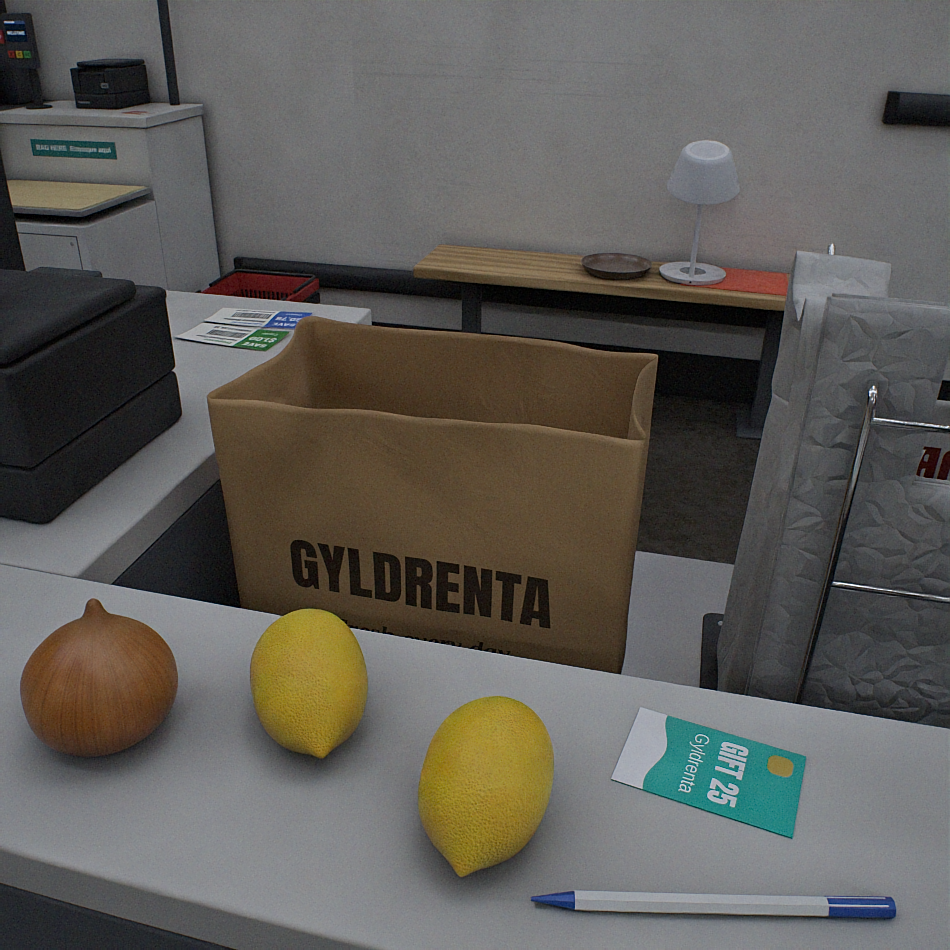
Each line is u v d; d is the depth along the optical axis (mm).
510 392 766
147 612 538
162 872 379
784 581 629
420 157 2774
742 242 2658
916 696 646
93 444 659
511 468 609
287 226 2988
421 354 763
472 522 634
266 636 444
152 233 2684
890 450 566
